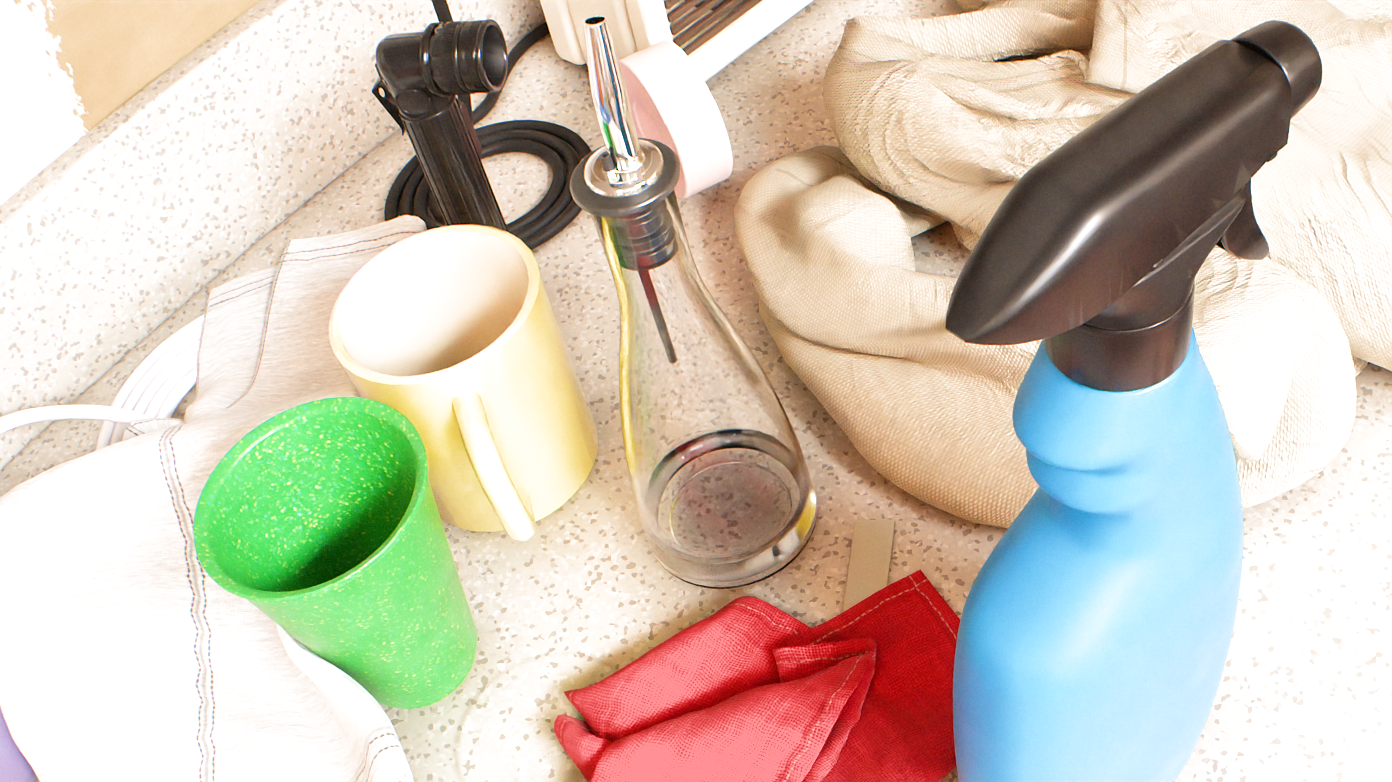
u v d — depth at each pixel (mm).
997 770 448
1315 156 557
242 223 661
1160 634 422
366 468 510
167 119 594
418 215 671
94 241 596
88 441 622
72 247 588
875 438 578
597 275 655
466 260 551
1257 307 521
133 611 521
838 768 531
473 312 575
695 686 539
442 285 559
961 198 614
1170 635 428
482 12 710
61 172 565
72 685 505
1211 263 533
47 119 557
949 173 606
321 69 649
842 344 583
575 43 703
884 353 575
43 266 580
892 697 547
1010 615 410
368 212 682
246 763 505
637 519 590
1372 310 562
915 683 550
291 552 513
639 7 645
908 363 587
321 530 522
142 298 635
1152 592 407
